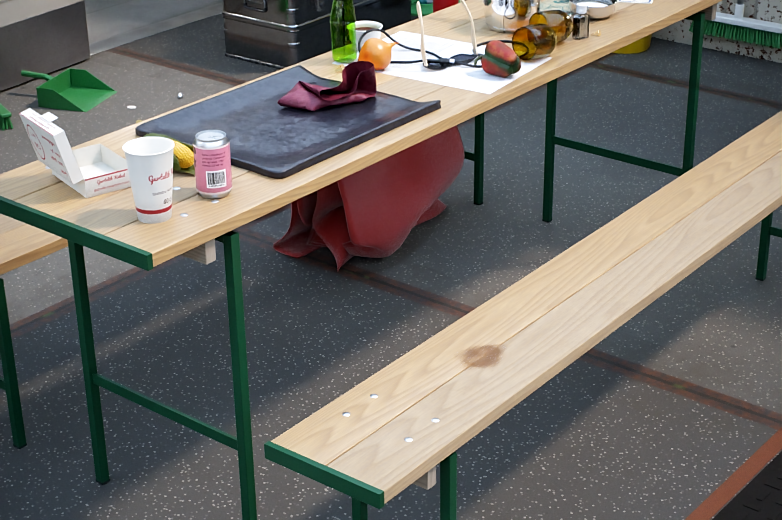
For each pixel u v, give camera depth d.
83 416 3.492
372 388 2.671
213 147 2.655
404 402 2.625
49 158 2.725
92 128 5.251
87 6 6.673
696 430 3.401
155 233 2.570
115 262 4.251
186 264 4.233
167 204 2.605
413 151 4.279
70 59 5.867
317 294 4.051
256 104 3.164
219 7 6.623
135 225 2.601
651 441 3.362
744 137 3.783
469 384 2.679
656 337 3.805
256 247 4.331
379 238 4.123
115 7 6.653
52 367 3.705
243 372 2.790
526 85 3.286
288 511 3.134
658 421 3.438
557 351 2.785
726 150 3.703
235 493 3.197
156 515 3.128
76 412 3.509
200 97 5.536
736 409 3.482
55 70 5.816
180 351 3.771
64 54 5.834
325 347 3.780
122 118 5.340
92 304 4.014
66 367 3.704
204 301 4.022
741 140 3.764
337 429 2.547
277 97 3.203
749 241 4.324
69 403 3.546
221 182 2.687
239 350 2.764
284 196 2.731
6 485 3.236
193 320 3.923
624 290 3.011
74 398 3.567
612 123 5.228
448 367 2.736
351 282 4.115
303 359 3.725
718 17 5.854
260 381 3.629
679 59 5.872
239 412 2.826
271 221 4.498
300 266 4.212
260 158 2.868
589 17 3.685
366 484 2.394
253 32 5.850
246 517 2.931
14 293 4.081
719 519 3.086
